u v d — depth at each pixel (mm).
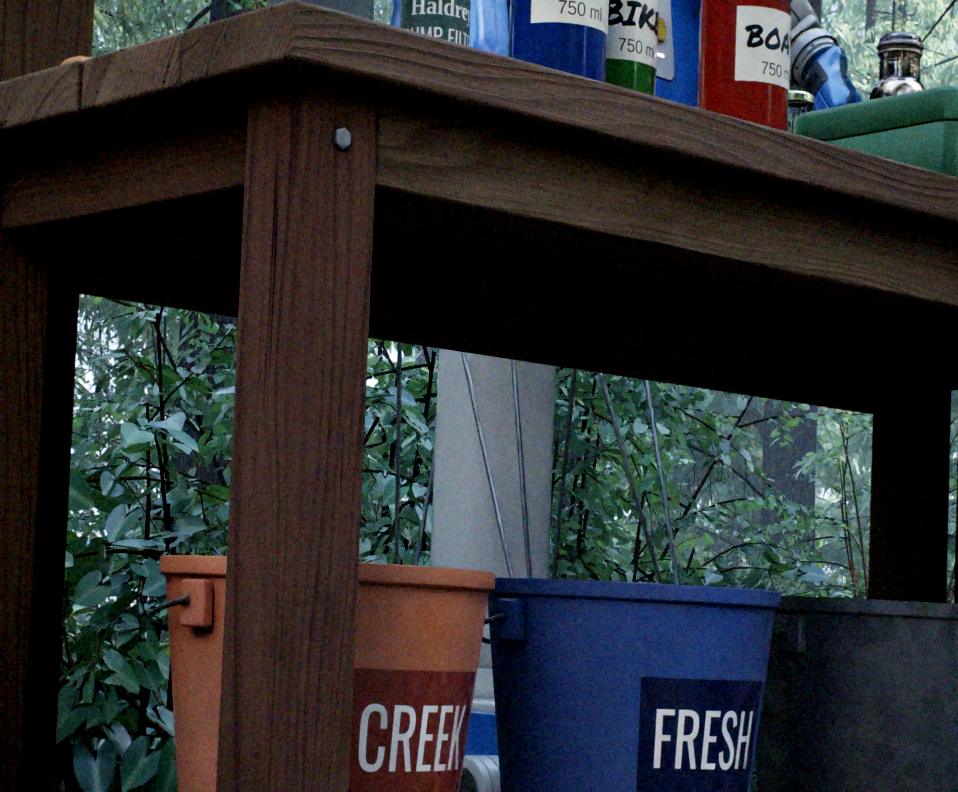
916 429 2779
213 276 2152
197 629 1839
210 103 1737
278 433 1609
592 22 1885
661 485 2965
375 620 1803
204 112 1739
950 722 2284
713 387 2612
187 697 1855
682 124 1840
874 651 2269
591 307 2477
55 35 2107
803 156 1937
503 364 3037
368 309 1652
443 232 2261
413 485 4479
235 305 2168
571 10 1876
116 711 4053
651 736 2034
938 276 2099
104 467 7248
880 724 2270
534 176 1770
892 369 2812
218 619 1821
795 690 2308
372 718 1806
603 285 2490
